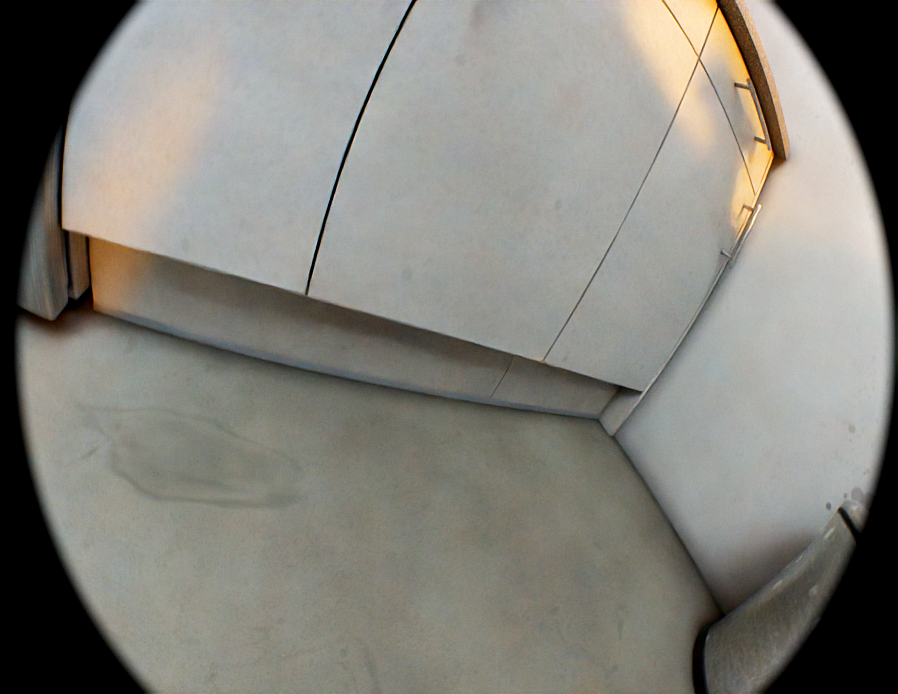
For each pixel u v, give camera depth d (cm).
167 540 17.9
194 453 26.2
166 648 10.8
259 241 28.8
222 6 14.1
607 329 53.8
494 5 22.1
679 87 30.9
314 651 18.7
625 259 45.9
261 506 27.0
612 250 44.1
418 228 34.1
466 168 31.8
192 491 23.1
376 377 51.9
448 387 58.3
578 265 43.7
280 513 27.7
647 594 38.8
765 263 48.2
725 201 46.1
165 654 10.3
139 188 19.7
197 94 18.1
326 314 43.0
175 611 13.8
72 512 11.3
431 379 55.9
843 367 28.5
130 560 13.7
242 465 29.1
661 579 42.6
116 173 17.3
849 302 27.8
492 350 56.6
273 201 27.2
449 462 46.5
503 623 28.7
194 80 17.1
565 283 44.8
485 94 27.7
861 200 22.2
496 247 38.3
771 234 46.6
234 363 39.0
